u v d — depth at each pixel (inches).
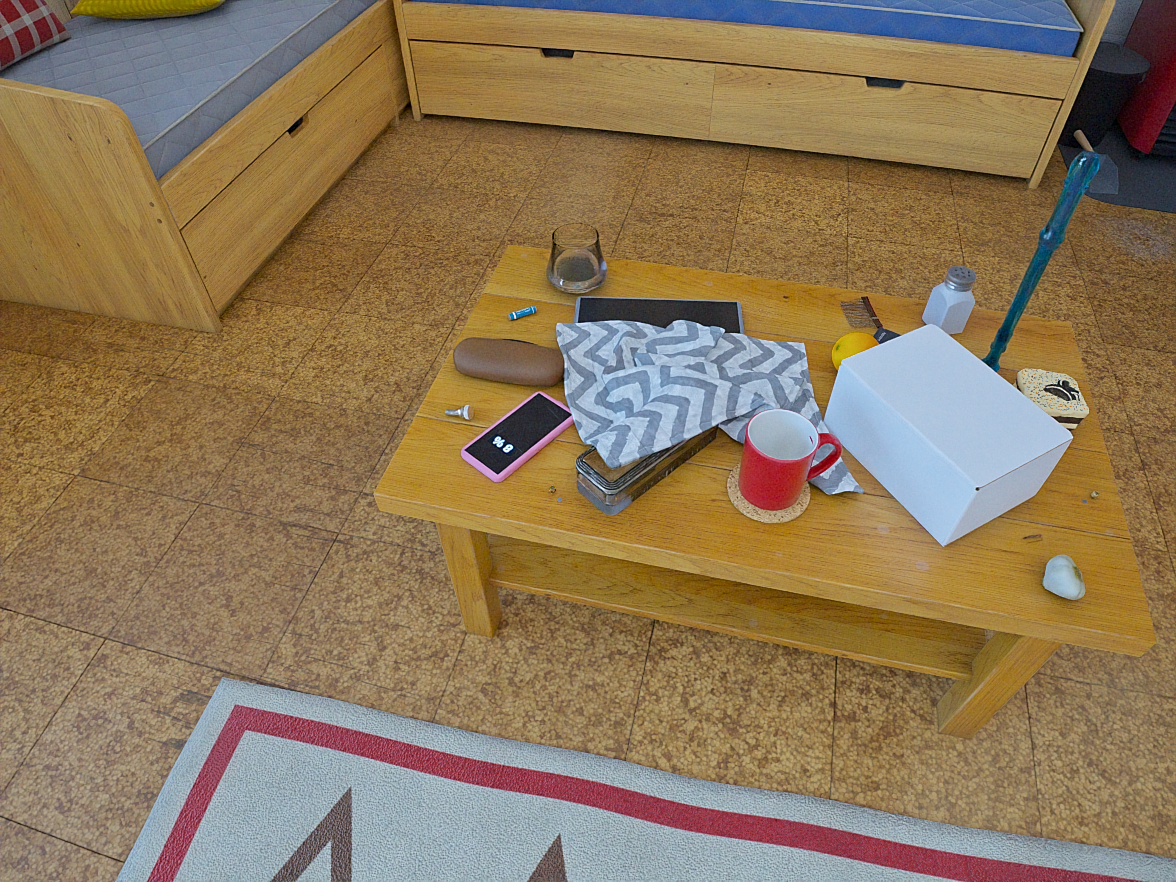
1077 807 41.51
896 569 33.29
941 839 40.49
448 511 36.16
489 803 42.38
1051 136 81.55
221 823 41.68
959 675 41.09
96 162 58.72
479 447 37.94
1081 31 74.55
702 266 76.47
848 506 35.65
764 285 47.14
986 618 32.16
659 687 47.07
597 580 45.50
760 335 43.97
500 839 41.09
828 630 42.98
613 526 35.15
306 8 79.85
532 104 94.17
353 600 51.55
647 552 34.63
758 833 41.03
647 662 48.21
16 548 54.72
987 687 39.49
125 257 66.10
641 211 83.51
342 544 54.66
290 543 54.76
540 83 91.91
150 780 43.48
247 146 70.17
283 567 53.39
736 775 43.38
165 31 76.87
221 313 72.68
